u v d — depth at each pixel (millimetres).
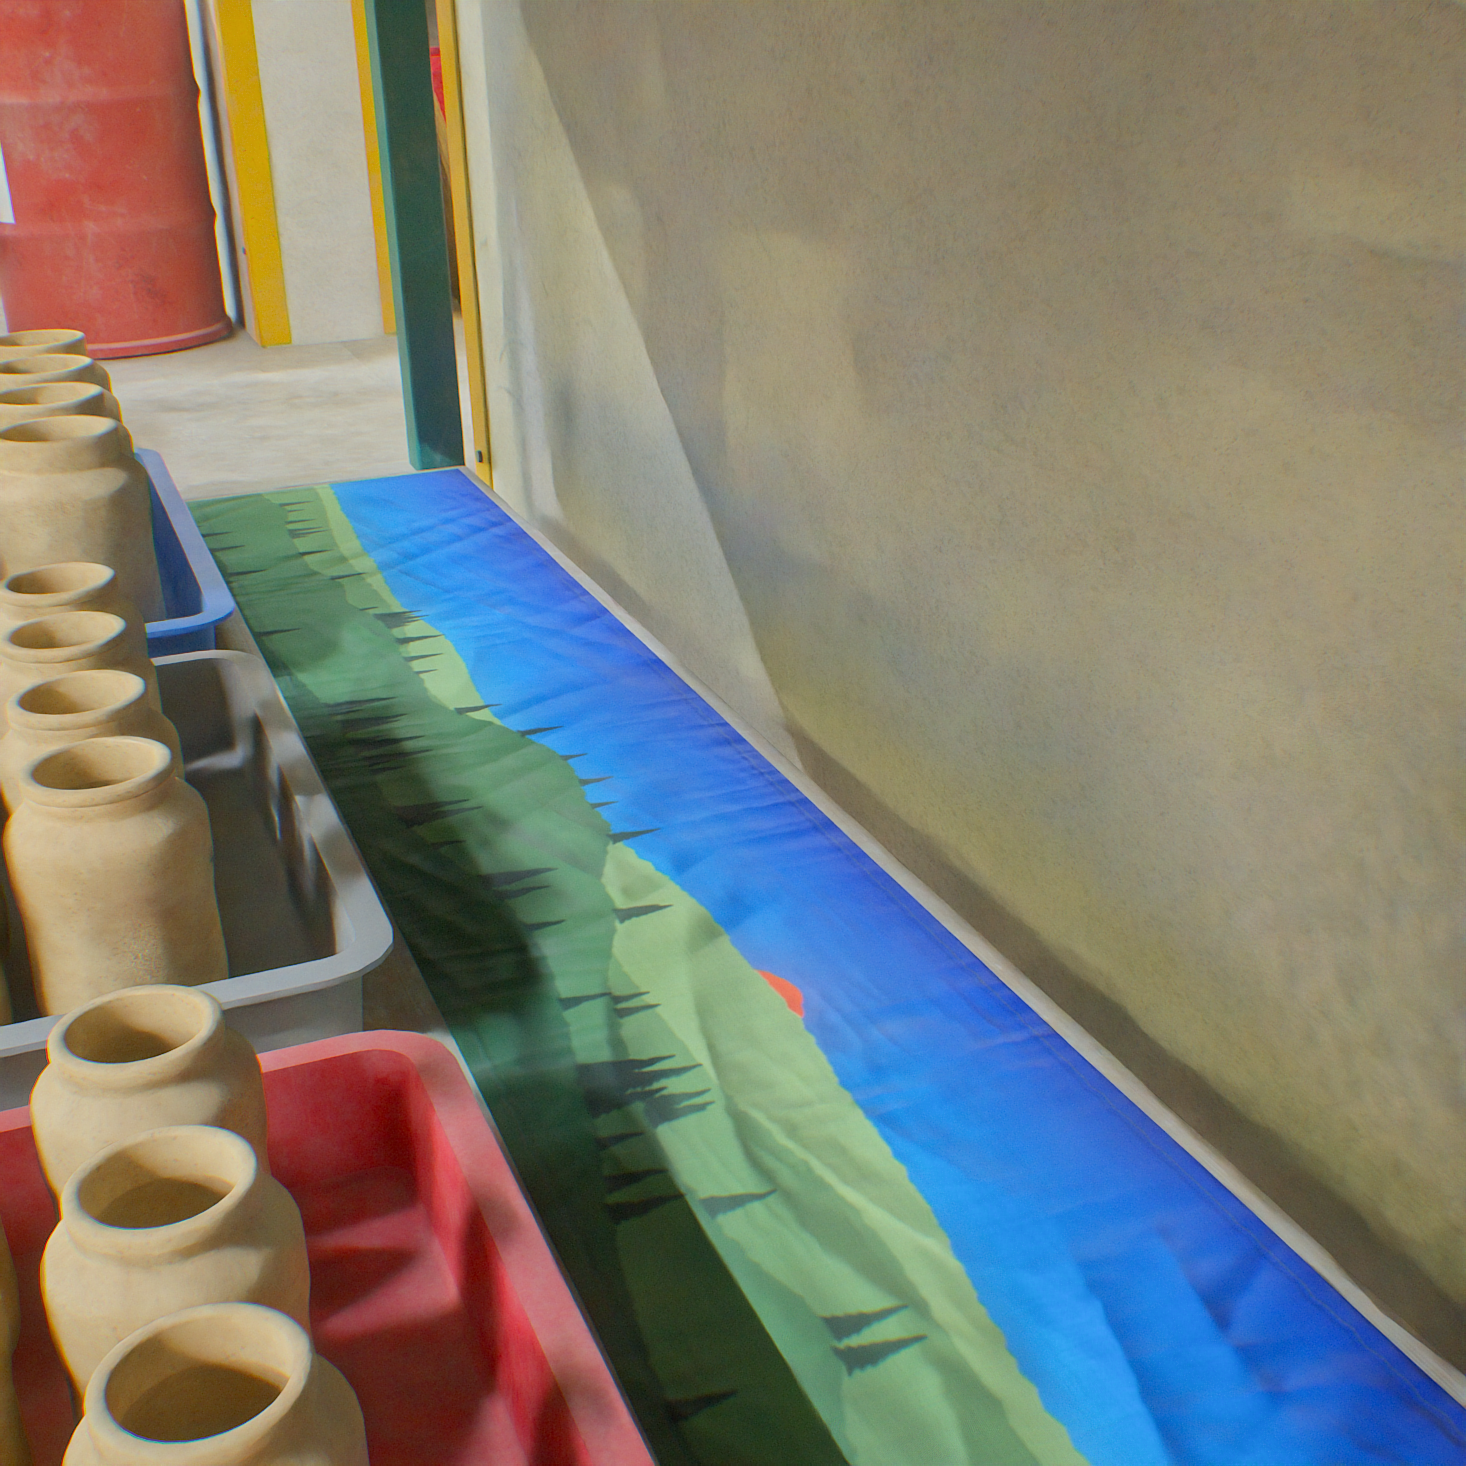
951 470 859
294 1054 632
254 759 936
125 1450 391
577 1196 635
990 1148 654
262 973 683
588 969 777
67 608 878
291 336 2991
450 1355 562
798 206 967
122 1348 419
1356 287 585
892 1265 598
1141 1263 595
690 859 868
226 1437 393
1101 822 787
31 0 2727
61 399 1170
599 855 874
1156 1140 655
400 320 1509
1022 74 745
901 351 886
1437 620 577
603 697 1059
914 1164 647
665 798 931
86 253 2869
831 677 1033
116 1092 527
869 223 894
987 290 800
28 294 2912
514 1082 700
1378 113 563
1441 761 586
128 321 2921
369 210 2967
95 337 2918
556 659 1118
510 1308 522
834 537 997
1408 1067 626
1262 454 643
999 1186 634
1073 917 823
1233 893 705
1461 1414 531
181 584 1201
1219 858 710
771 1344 565
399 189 1456
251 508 1445
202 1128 497
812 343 980
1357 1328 565
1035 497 792
